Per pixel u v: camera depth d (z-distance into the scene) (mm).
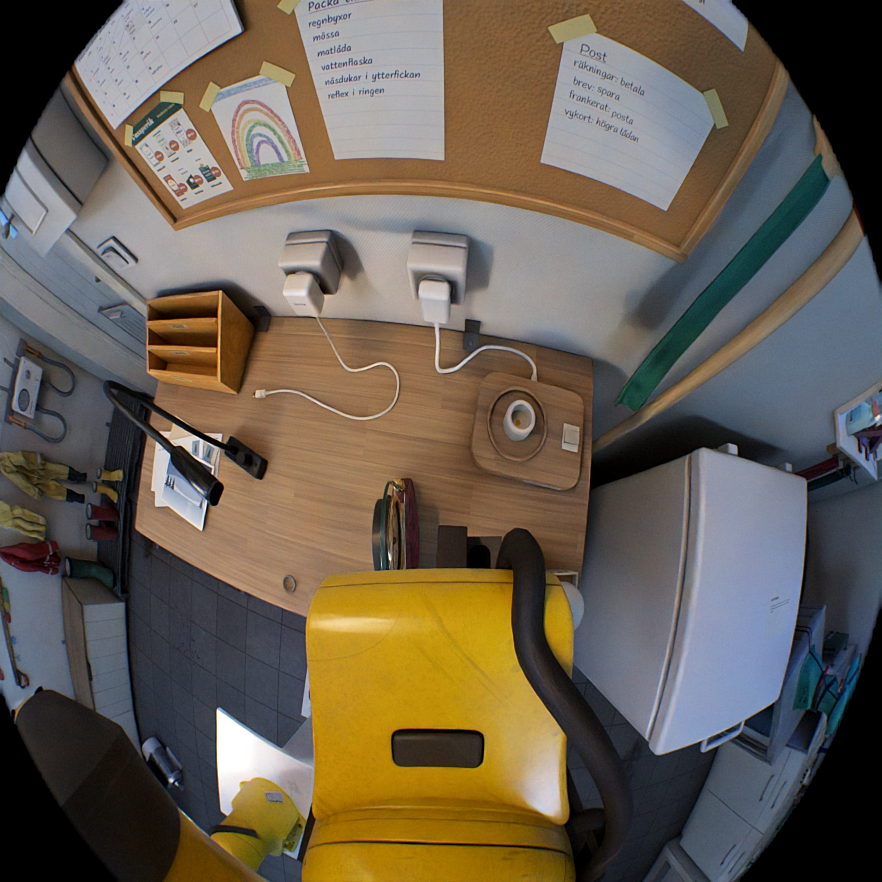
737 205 164
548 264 356
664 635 509
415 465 510
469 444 509
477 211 309
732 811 495
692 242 220
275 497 519
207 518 523
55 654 759
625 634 673
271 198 289
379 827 53
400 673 64
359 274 444
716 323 321
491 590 70
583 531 473
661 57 93
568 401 476
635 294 348
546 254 342
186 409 565
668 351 357
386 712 63
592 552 996
